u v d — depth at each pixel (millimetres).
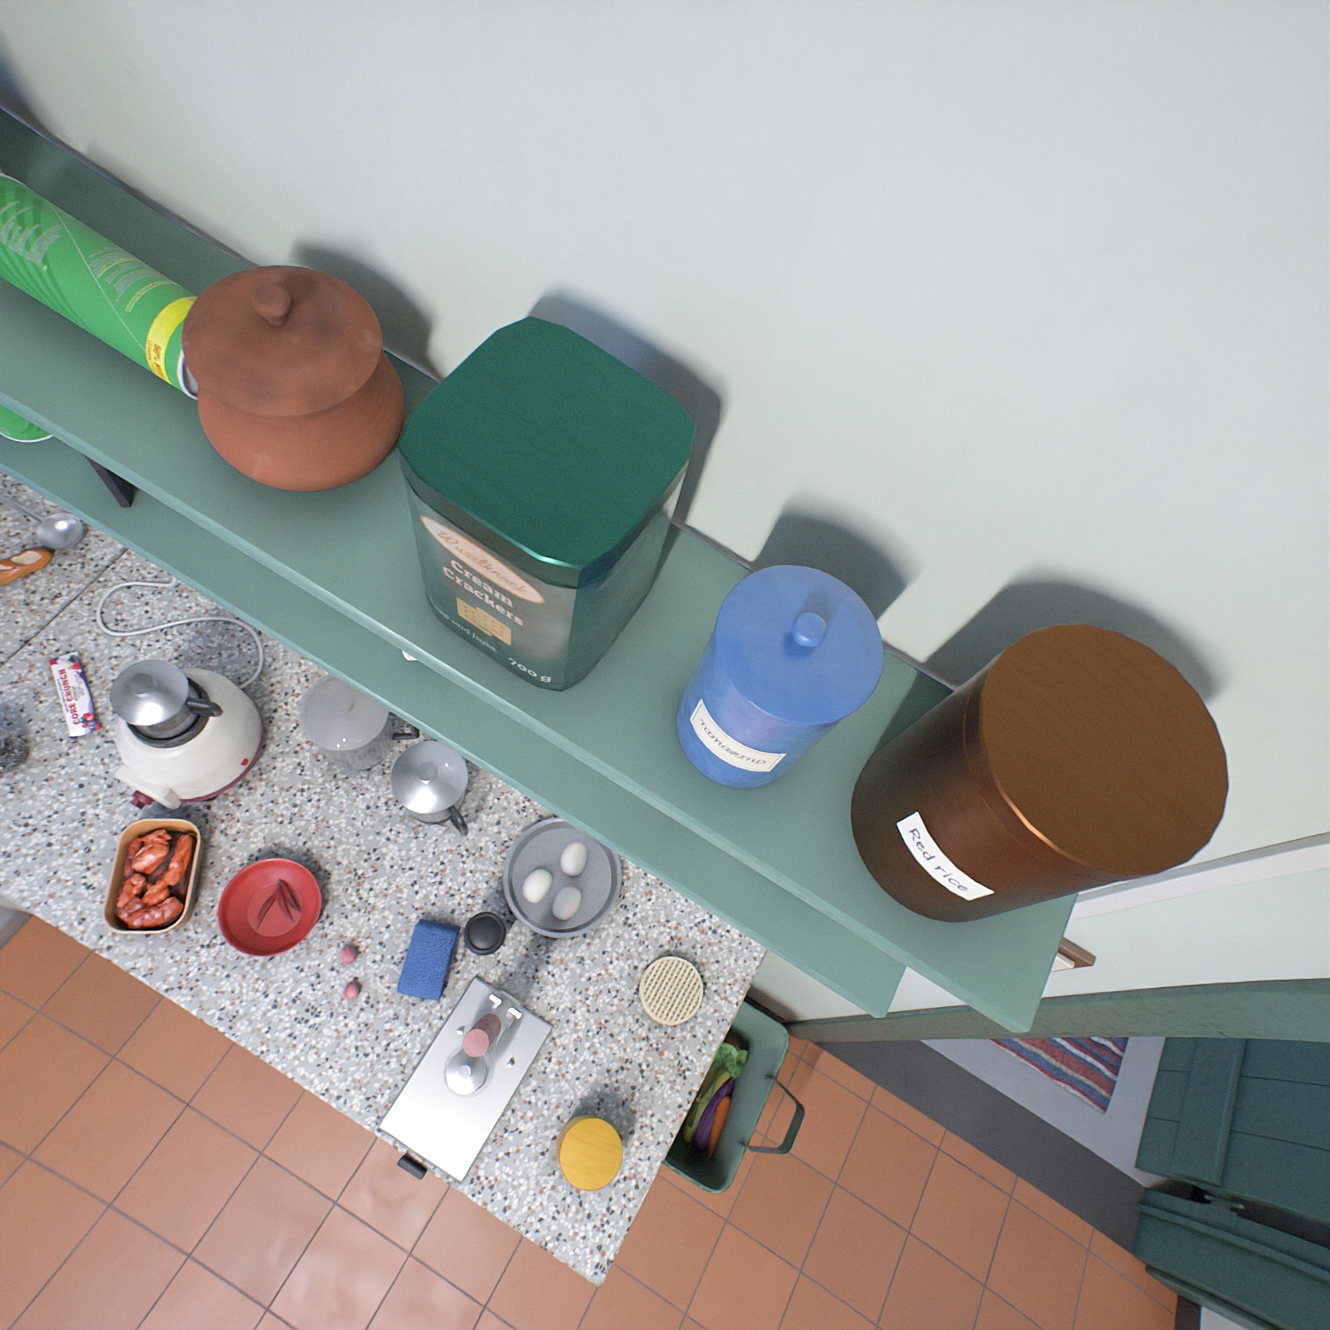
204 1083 2096
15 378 694
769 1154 2219
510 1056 1416
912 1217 2218
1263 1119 2069
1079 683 502
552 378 537
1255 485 464
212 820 1492
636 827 922
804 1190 2202
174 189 760
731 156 469
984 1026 1391
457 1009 1430
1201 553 512
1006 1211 2257
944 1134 2300
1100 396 468
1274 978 848
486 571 545
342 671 937
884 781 609
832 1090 2297
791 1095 1920
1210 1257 2082
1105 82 365
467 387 525
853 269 483
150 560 963
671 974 1492
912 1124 2296
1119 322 433
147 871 1416
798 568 556
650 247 543
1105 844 467
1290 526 472
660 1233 2122
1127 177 385
